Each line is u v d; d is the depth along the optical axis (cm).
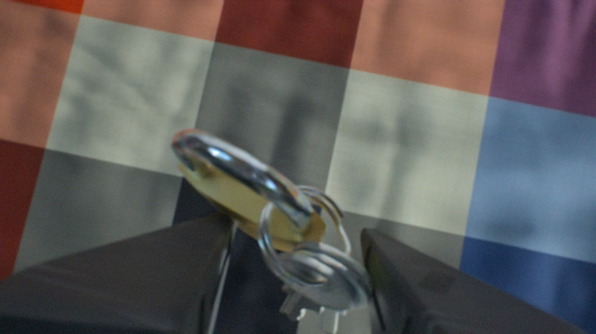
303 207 7.2
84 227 18.2
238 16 19.0
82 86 18.8
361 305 8.5
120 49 18.9
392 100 18.6
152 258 6.7
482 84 18.6
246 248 18.0
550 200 18.1
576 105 18.5
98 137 18.5
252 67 18.8
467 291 7.1
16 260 18.1
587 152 18.3
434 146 18.4
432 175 18.3
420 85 18.6
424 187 18.2
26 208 18.3
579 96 18.5
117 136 18.5
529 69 18.6
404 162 18.3
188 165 8.5
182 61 18.8
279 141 18.5
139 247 7.1
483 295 7.0
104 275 5.8
